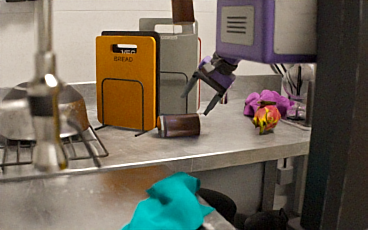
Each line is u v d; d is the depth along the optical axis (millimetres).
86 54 1400
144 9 1448
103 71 1160
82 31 1376
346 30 522
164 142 1056
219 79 994
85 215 645
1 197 689
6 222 599
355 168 570
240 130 1187
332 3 534
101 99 1184
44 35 390
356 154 564
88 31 1384
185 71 1301
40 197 702
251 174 1818
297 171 1933
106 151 905
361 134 559
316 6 613
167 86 1326
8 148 967
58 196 711
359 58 524
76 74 1402
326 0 545
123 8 1416
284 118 1310
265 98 1462
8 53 1286
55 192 728
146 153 965
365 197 598
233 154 999
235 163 1008
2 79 1297
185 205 615
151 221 598
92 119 1285
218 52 727
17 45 1293
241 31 643
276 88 1739
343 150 558
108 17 1402
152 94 1107
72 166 864
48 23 389
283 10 589
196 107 1326
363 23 514
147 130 1150
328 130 569
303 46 619
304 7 603
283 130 1195
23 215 629
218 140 1083
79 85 1392
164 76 1320
